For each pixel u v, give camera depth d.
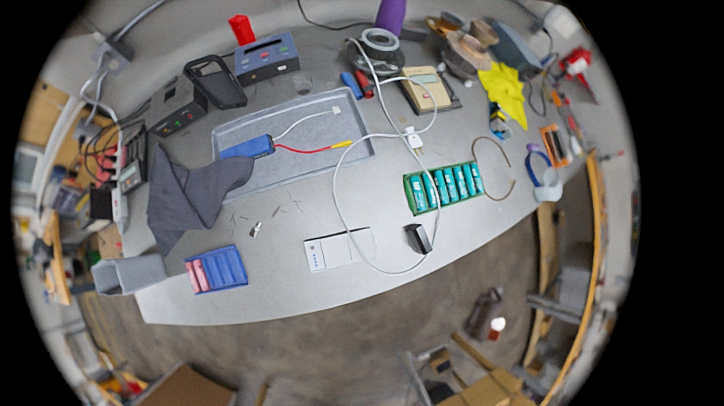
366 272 0.328
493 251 1.199
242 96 0.317
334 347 1.153
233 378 1.112
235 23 0.257
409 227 0.328
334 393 1.103
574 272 0.542
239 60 0.317
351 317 1.175
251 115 0.338
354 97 0.336
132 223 0.338
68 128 0.178
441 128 0.351
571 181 0.788
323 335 1.163
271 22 0.348
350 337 1.160
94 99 0.218
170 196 0.337
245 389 1.100
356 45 0.326
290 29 0.393
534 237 1.198
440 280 1.189
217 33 0.316
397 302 1.180
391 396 1.087
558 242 1.008
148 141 0.356
